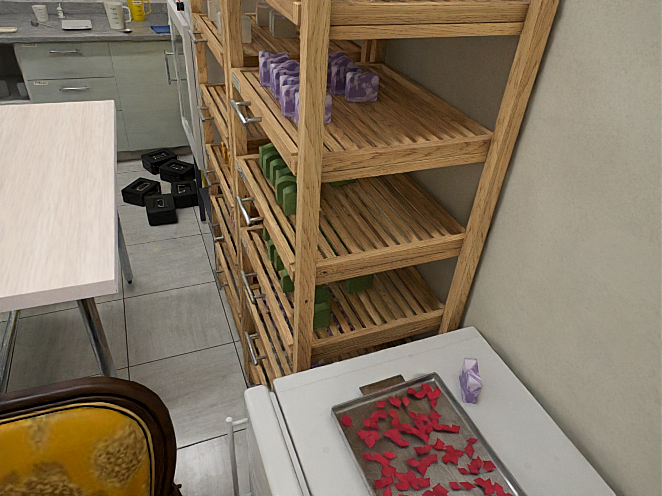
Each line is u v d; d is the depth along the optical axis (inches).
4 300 42.75
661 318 30.32
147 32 122.72
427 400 39.53
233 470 42.66
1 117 72.38
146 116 132.73
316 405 38.63
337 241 43.43
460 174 47.08
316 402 38.85
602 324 34.52
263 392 39.47
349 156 34.87
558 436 37.86
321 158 32.49
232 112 52.75
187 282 99.38
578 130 33.64
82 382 33.89
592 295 34.89
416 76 51.41
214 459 69.33
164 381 79.47
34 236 49.70
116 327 88.26
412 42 51.05
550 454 36.57
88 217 53.06
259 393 39.37
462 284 46.50
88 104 78.73
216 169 72.44
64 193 56.66
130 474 36.64
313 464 34.66
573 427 38.85
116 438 34.85
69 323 88.32
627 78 29.75
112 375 56.59
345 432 36.69
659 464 32.25
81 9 132.94
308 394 39.42
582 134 33.39
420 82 50.90
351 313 50.16
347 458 35.19
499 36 39.16
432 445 36.17
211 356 84.28
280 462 34.78
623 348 33.25
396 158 36.55
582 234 34.80
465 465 35.21
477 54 41.95
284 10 29.96
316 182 33.45
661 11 27.29
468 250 44.22
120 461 35.62
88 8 133.39
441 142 37.72
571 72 33.39
